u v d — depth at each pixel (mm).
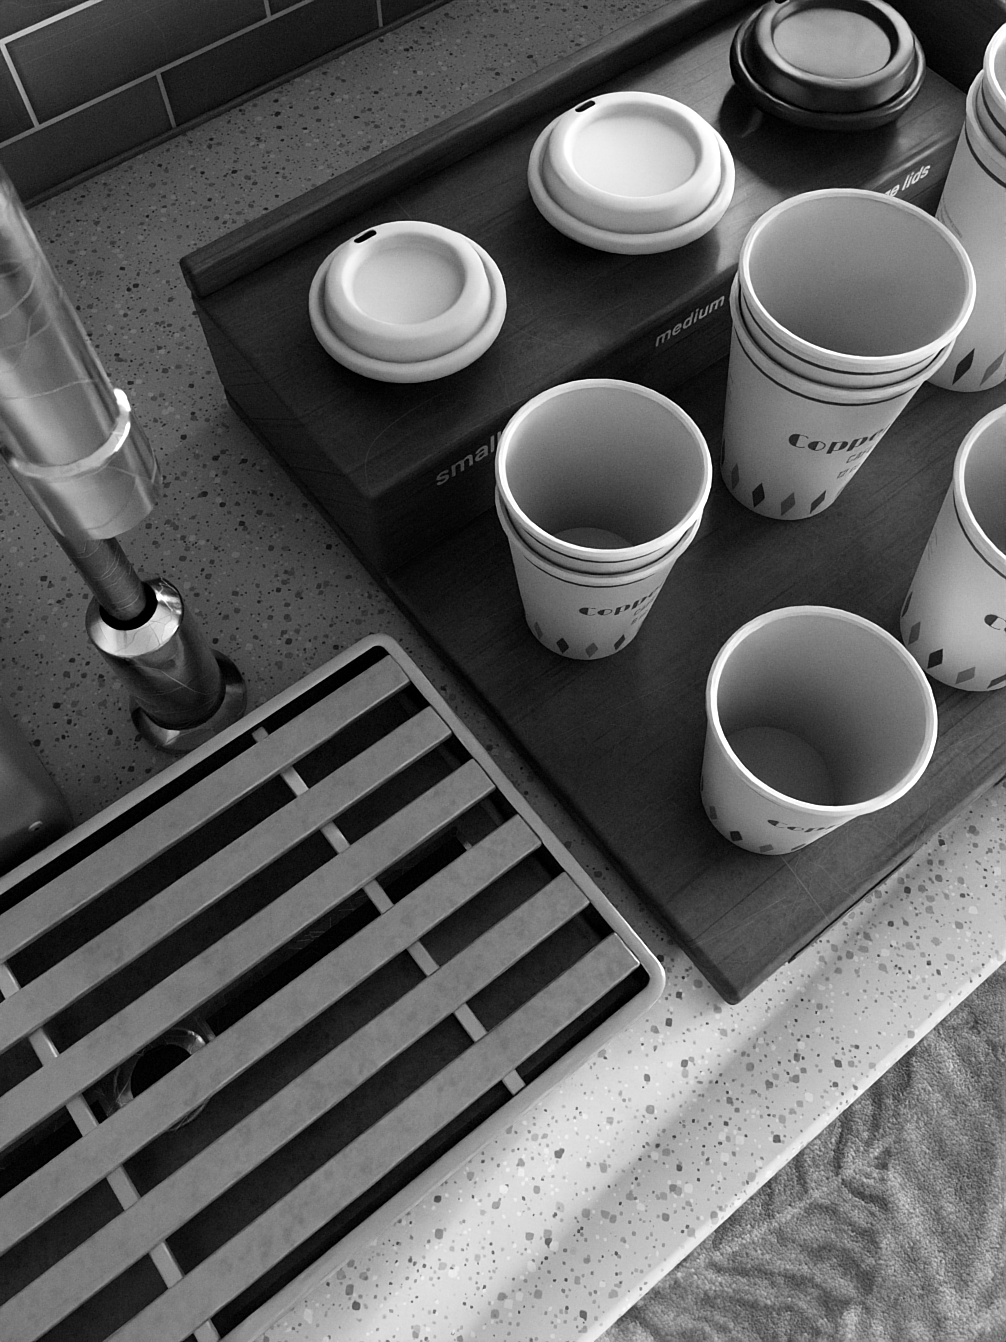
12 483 556
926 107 554
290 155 656
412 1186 389
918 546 521
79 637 519
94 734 498
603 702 487
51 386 141
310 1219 384
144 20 602
